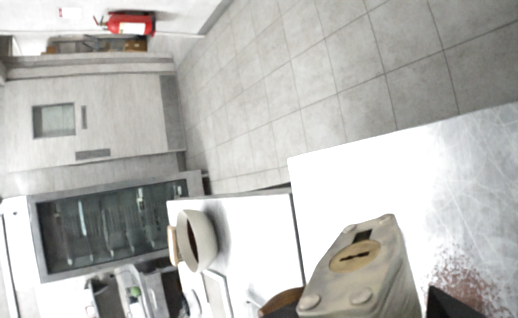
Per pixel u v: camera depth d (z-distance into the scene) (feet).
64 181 8.589
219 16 7.710
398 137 0.901
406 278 0.190
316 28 4.812
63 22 5.839
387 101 3.844
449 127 0.739
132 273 8.916
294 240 1.436
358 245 0.229
